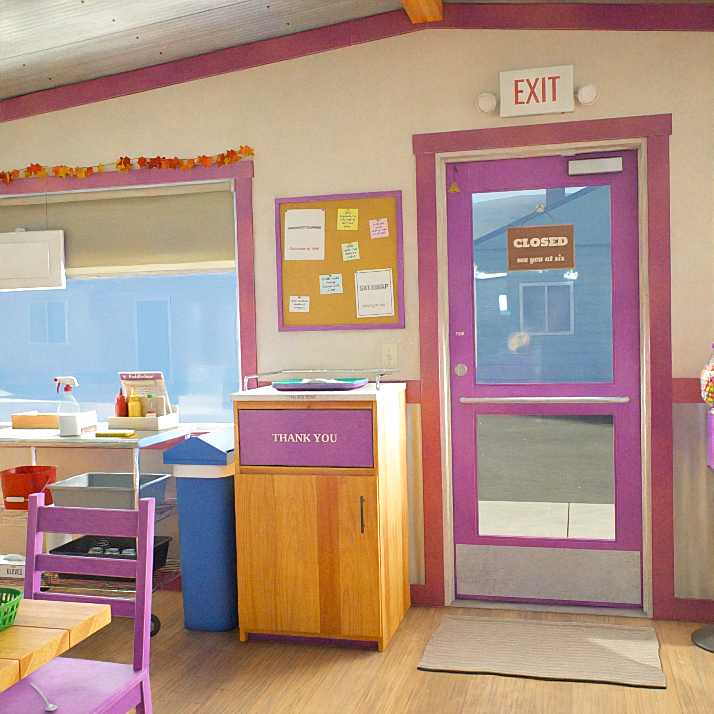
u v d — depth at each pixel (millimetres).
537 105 3739
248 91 4119
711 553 3673
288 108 4073
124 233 4338
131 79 4252
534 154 3856
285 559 3512
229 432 3940
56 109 4365
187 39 3940
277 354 4140
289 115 4073
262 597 3545
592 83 3721
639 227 3757
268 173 4112
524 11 3763
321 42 4000
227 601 3712
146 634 2191
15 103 4422
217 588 3695
